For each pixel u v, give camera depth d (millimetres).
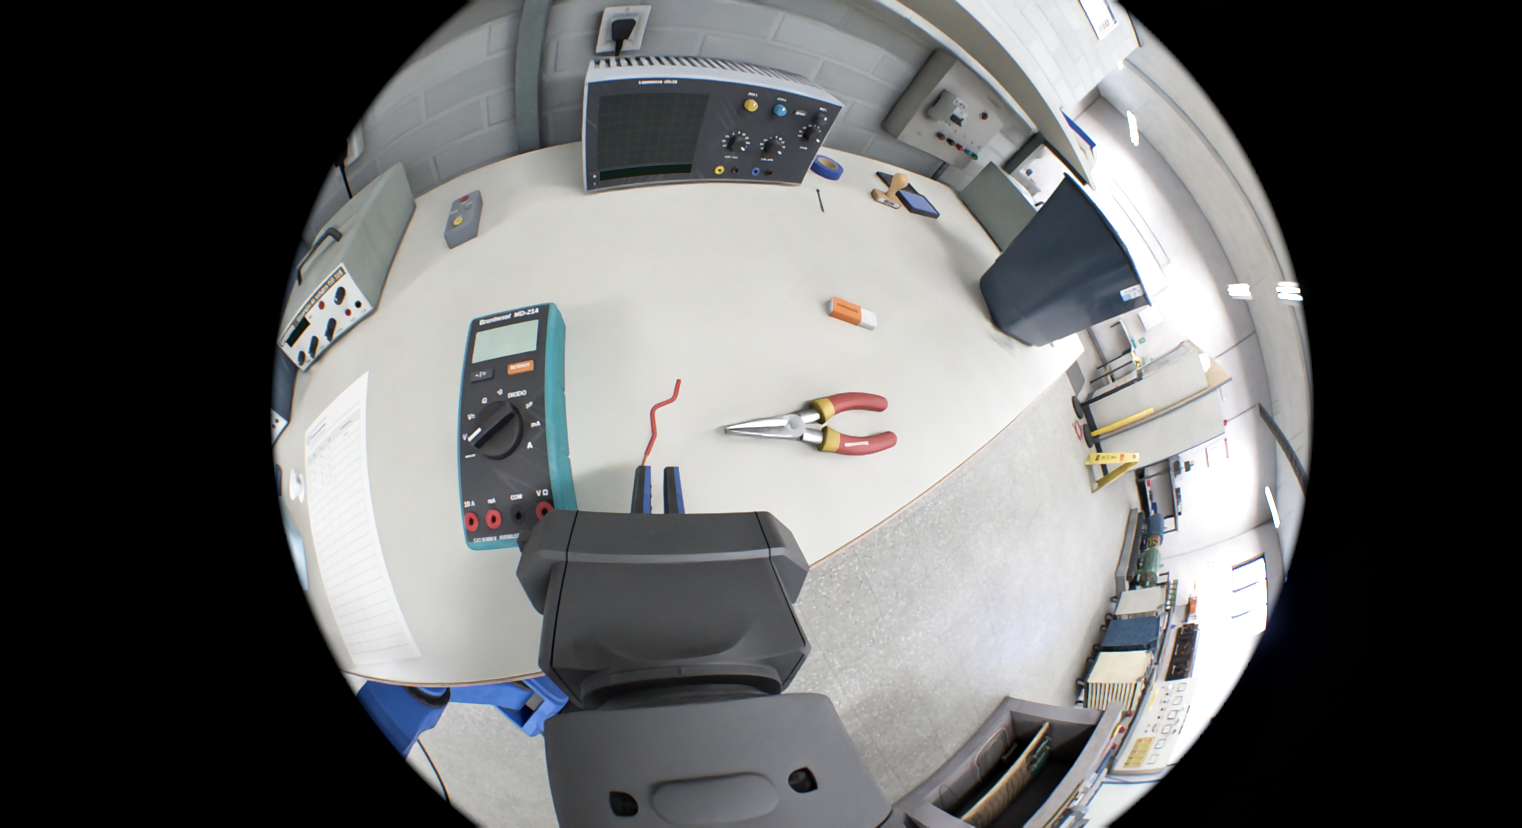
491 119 193
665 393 256
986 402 425
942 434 362
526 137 257
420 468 140
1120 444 2316
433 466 148
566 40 149
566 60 187
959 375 417
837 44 333
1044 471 1909
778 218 391
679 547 101
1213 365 1261
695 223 335
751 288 329
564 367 223
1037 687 1248
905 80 441
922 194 652
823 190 467
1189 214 1434
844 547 269
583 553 84
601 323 253
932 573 1258
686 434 252
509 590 152
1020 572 1486
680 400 259
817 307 354
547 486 162
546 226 258
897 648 1071
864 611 1087
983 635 1241
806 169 403
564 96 252
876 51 356
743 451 265
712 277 315
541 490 159
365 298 99
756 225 370
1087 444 2494
